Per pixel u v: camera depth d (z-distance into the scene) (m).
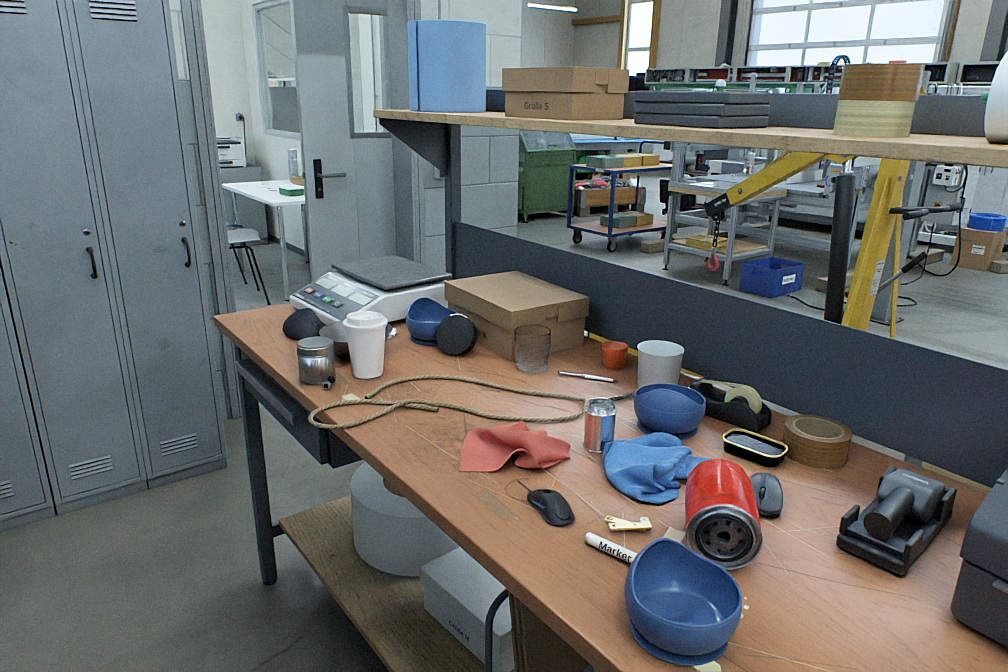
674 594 0.855
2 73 2.088
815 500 1.086
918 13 13.016
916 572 0.925
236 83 6.796
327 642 1.966
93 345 2.434
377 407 1.379
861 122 1.012
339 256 3.836
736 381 1.485
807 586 0.895
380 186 3.862
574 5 20.112
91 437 2.510
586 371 1.576
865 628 0.826
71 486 2.514
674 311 1.585
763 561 0.942
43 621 2.025
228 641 1.963
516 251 2.015
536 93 1.516
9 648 1.926
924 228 7.730
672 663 0.770
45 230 2.259
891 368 1.218
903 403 1.213
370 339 1.478
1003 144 0.891
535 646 1.260
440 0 3.326
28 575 2.214
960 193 5.936
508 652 1.571
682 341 1.583
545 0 19.468
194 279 2.579
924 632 0.821
